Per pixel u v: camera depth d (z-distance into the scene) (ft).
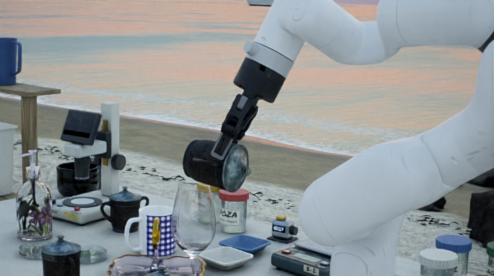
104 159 6.831
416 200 3.215
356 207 3.310
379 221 3.282
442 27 3.347
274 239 6.150
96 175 7.257
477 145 3.166
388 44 3.645
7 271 5.251
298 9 3.891
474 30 3.284
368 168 3.256
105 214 6.183
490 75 3.040
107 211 6.573
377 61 3.958
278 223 6.138
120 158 6.802
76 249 4.910
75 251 4.872
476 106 3.132
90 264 5.469
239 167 4.120
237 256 5.620
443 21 3.327
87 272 5.306
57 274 4.845
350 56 4.059
